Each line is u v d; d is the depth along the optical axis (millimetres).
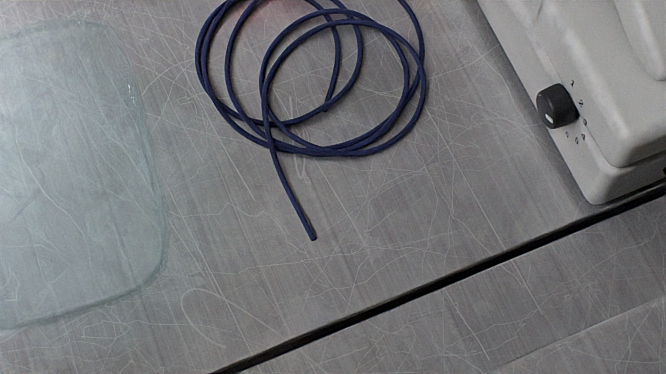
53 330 568
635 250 581
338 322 571
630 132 501
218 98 625
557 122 543
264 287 576
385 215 592
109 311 572
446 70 630
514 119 615
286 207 595
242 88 627
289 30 640
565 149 580
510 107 619
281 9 650
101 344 564
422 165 604
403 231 588
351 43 639
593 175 553
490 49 635
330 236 587
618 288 572
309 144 602
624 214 589
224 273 579
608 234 585
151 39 642
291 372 556
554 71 560
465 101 621
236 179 603
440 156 606
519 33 582
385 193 597
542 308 568
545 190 596
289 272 579
